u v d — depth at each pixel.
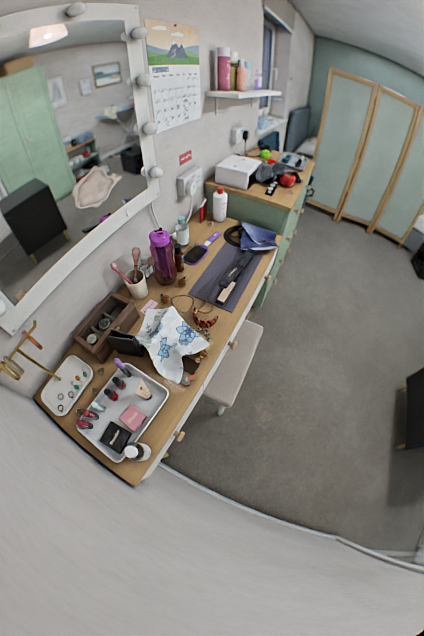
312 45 1.408
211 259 0.922
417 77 0.899
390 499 0.844
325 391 1.326
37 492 0.217
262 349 1.511
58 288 0.597
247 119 1.104
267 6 0.477
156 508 0.450
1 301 0.392
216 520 0.570
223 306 0.794
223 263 0.904
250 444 1.190
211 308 0.780
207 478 1.094
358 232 2.217
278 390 1.356
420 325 1.532
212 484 1.074
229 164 0.964
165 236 0.689
